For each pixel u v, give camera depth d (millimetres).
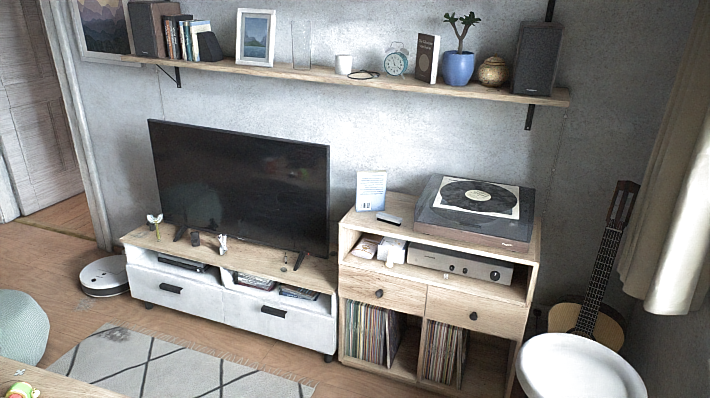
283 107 2357
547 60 1669
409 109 2135
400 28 2013
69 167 3903
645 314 1943
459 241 1840
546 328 2322
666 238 1297
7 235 3390
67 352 2377
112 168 2941
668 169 1287
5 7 3255
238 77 2380
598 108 1869
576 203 2039
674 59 1724
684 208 1239
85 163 2985
